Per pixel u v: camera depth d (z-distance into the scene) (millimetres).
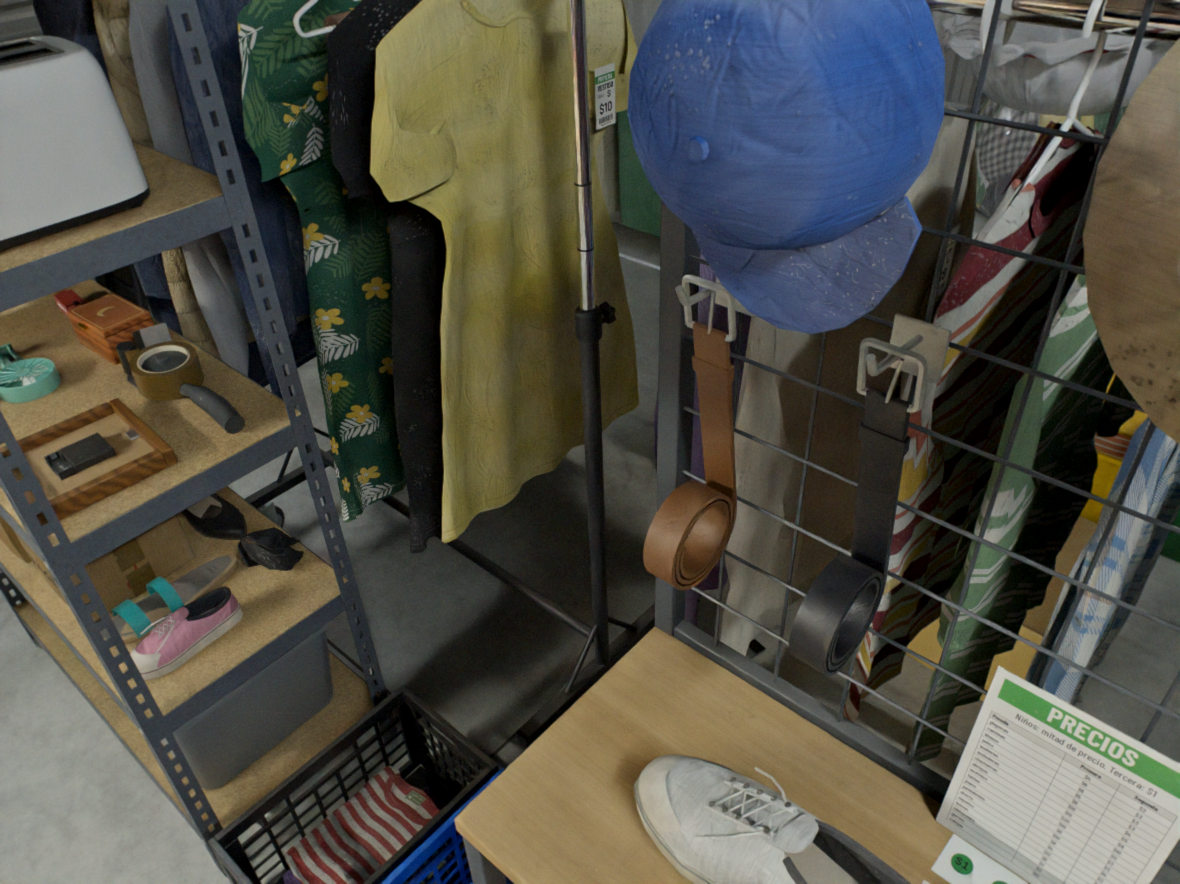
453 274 1302
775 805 750
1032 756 727
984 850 799
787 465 996
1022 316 920
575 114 1205
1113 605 814
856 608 765
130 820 1826
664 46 461
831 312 583
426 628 2204
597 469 1573
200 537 1799
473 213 1310
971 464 1026
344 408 1683
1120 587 794
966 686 1108
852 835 817
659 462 872
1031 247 824
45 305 1776
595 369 1449
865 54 428
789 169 449
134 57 1454
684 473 867
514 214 1368
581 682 1864
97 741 1978
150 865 1749
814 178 449
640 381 3038
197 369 1497
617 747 897
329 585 1682
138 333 1547
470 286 1368
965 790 788
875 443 651
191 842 1784
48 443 1384
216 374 1552
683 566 831
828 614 695
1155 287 419
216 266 1684
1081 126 826
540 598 1957
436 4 1105
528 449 1639
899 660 1109
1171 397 438
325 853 1622
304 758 1790
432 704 2026
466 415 1478
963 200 1152
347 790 1738
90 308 1615
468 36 1158
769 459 960
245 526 1802
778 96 431
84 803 1860
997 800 768
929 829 819
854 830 820
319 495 1528
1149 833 681
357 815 1679
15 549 1734
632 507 2532
